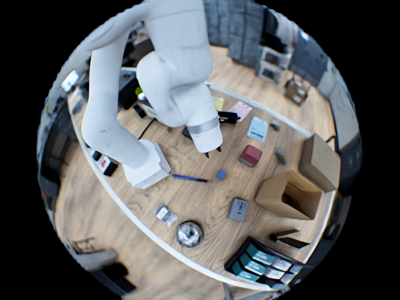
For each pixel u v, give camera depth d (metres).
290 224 0.286
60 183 1.286
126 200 0.364
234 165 0.384
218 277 0.245
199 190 0.363
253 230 0.299
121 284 0.544
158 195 0.365
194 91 0.210
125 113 0.528
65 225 0.938
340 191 0.839
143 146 0.313
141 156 0.298
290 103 1.507
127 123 0.498
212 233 0.309
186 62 0.127
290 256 0.233
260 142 0.407
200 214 0.334
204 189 0.363
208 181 0.363
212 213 0.333
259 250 0.204
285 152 0.384
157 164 0.326
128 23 0.054
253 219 0.313
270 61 1.342
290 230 0.276
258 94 1.597
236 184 0.360
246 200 0.338
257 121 0.440
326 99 1.540
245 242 0.279
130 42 1.108
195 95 0.212
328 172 0.257
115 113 0.204
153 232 0.319
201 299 0.626
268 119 0.444
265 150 0.394
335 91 1.101
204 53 0.126
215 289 0.699
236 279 0.233
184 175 0.385
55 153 1.260
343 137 0.912
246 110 0.465
